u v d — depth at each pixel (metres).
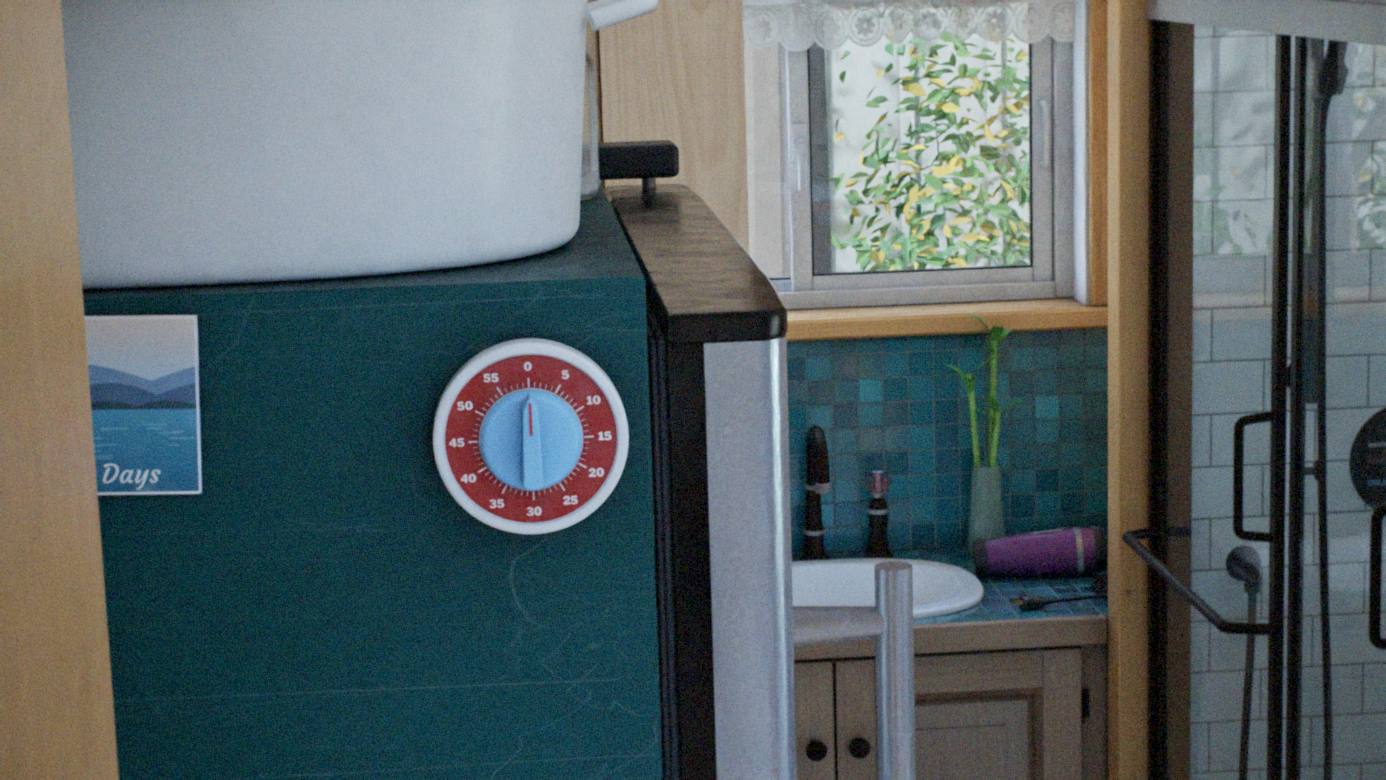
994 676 3.647
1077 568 3.847
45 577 0.403
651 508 1.146
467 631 1.148
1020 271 4.115
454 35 1.138
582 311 1.127
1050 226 4.106
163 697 1.142
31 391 0.398
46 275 0.416
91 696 0.441
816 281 4.089
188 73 1.108
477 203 1.162
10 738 0.370
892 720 1.219
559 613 1.151
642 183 1.709
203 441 1.123
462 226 1.160
